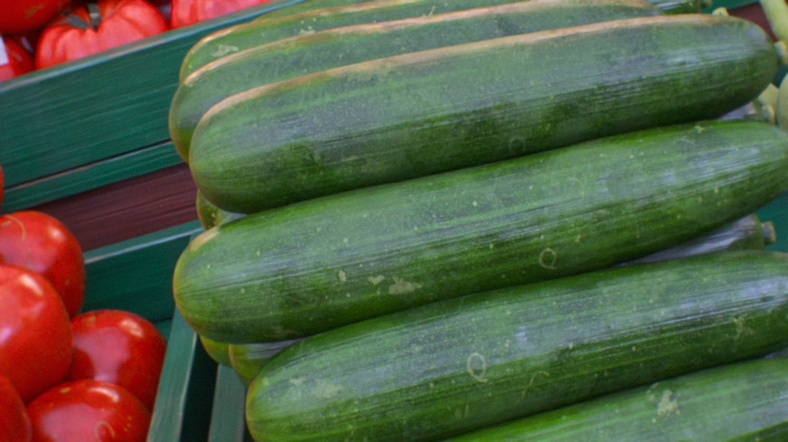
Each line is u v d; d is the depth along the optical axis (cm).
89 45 90.0
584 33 52.6
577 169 50.9
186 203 91.8
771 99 82.8
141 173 90.2
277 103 51.5
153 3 98.2
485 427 50.2
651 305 49.7
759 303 50.1
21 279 69.5
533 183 50.7
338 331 50.1
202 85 56.5
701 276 50.3
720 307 49.9
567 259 50.9
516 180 50.8
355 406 48.6
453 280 50.5
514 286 51.2
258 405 49.2
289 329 50.7
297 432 48.8
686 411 48.6
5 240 75.8
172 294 89.0
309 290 49.9
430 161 51.8
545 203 50.4
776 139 51.7
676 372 50.5
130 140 89.3
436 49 52.9
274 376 49.2
